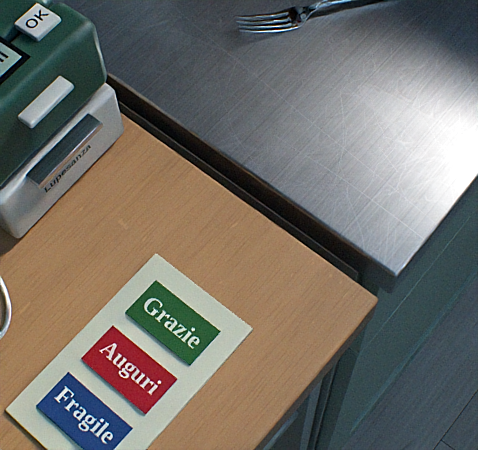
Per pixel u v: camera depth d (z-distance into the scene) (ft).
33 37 1.763
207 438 1.817
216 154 2.171
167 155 2.147
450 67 2.248
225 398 1.857
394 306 2.554
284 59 2.275
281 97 2.218
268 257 2.009
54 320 1.953
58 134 1.944
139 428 1.821
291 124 2.178
